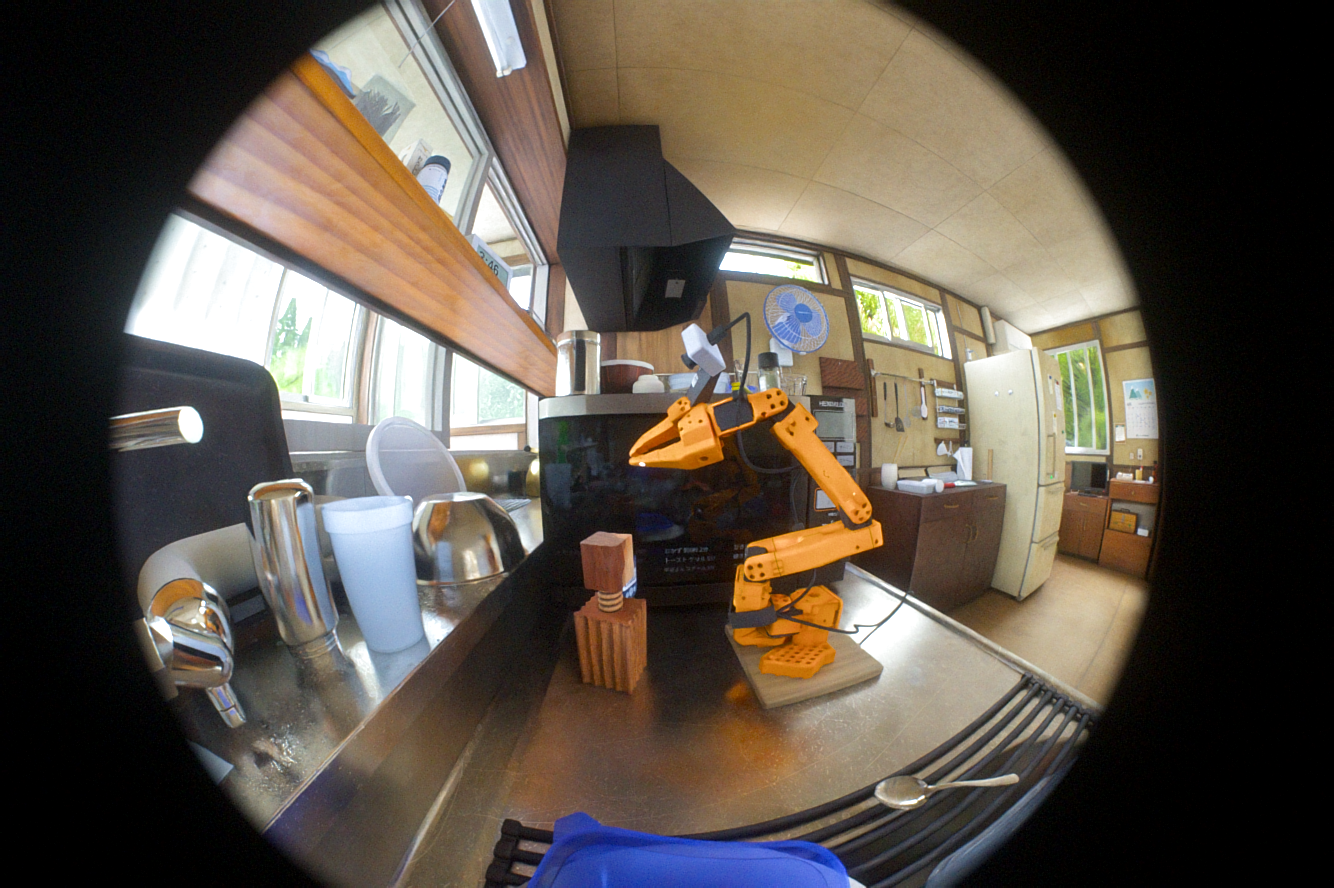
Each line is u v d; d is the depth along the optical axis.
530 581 0.374
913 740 0.120
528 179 0.839
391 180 0.156
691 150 0.906
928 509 1.109
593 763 0.168
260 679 0.062
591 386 0.462
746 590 0.274
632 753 0.179
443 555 0.263
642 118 0.733
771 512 0.425
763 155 0.874
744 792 0.130
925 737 0.117
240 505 0.138
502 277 0.505
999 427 1.204
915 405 1.545
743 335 1.534
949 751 0.090
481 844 0.078
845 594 0.410
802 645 0.269
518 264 1.504
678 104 0.653
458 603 0.226
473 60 0.272
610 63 0.460
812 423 0.247
